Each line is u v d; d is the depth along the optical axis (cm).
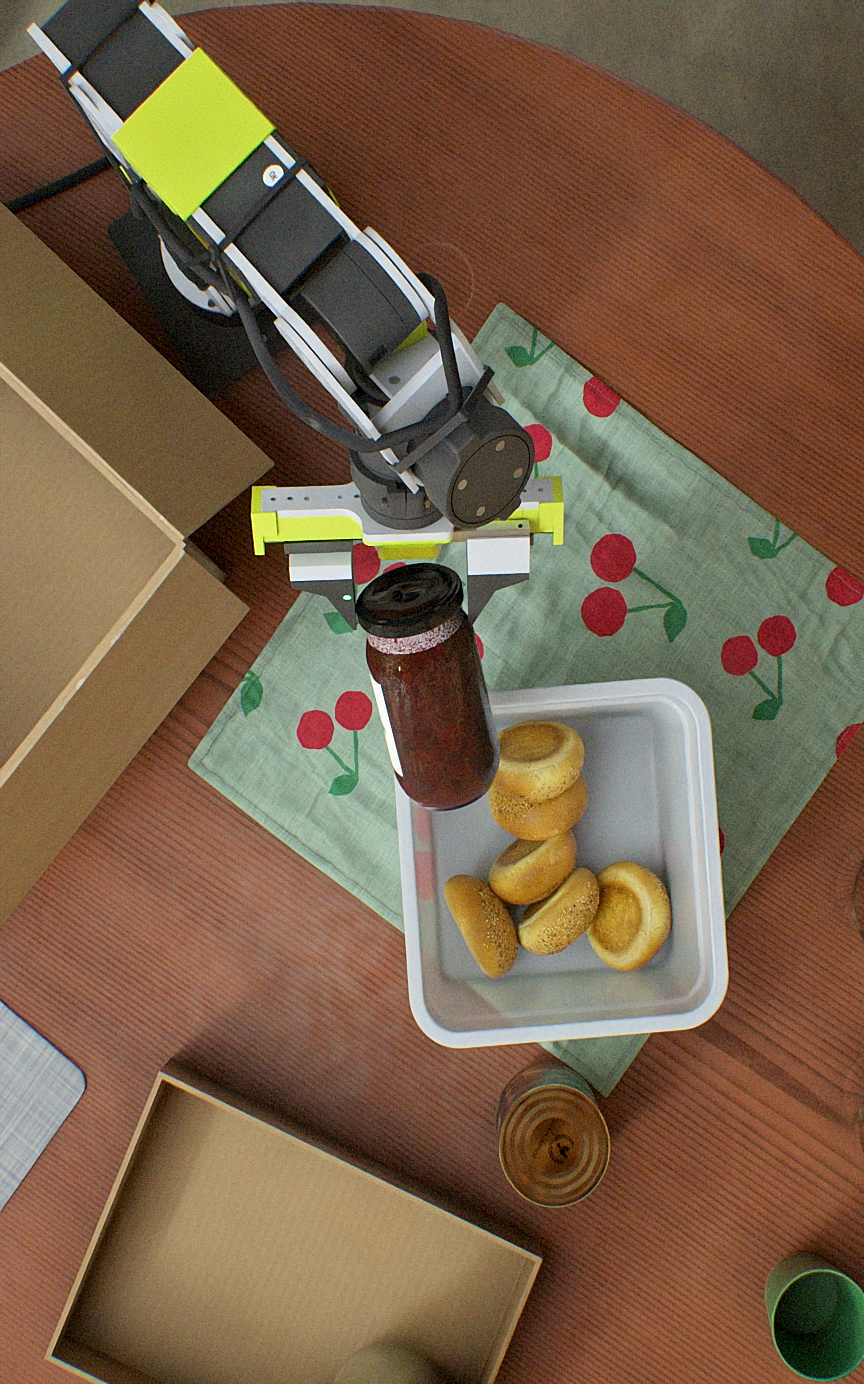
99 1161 185.7
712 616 186.3
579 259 187.0
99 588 186.2
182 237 159.1
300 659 186.3
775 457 186.7
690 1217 185.6
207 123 136.8
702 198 187.1
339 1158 179.0
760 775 186.1
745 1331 185.4
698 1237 185.5
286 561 186.6
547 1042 185.7
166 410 165.3
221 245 134.1
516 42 187.4
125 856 186.2
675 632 186.3
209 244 134.6
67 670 186.1
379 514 142.5
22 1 279.1
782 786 186.1
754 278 187.0
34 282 165.6
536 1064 185.0
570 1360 185.4
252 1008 185.9
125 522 186.3
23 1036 185.7
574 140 187.2
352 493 144.8
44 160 187.3
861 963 185.9
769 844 186.0
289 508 144.1
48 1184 185.7
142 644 160.0
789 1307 185.0
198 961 186.0
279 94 187.3
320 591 147.8
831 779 186.2
